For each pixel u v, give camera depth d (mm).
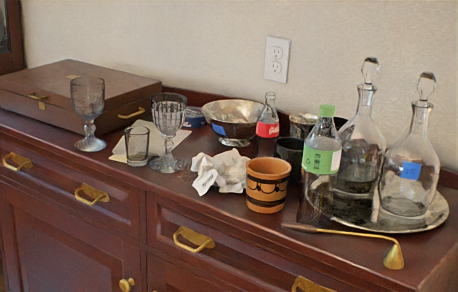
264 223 1207
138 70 1931
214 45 1709
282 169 1261
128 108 1647
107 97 1580
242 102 1628
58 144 1543
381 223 1213
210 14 1681
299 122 1516
